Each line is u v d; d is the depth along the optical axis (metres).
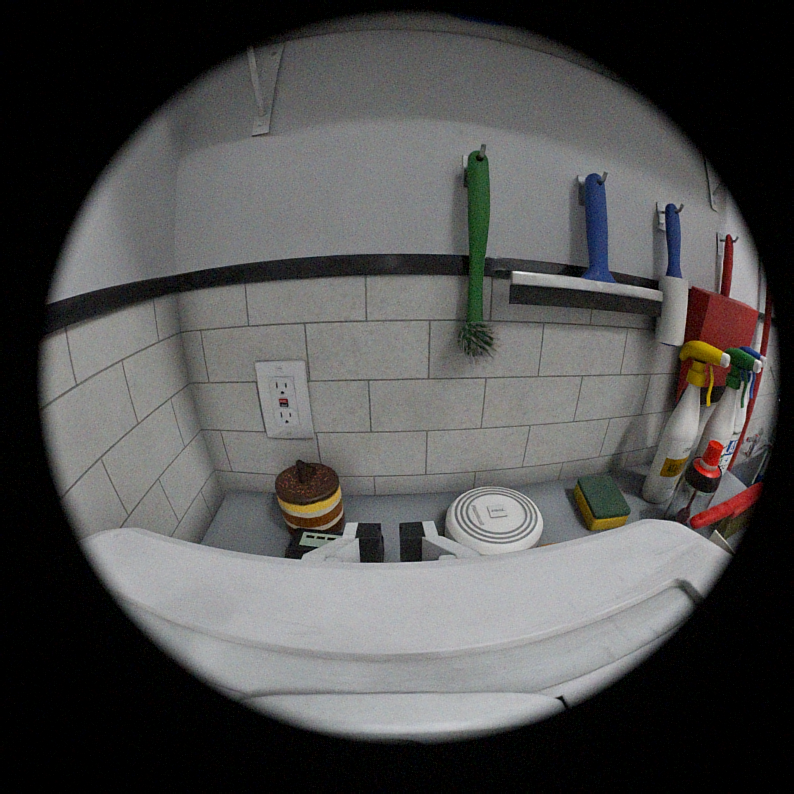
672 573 0.051
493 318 0.397
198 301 0.361
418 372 0.415
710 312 0.353
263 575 0.068
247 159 0.305
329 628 0.051
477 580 0.069
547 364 0.423
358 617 0.056
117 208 0.201
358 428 0.437
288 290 0.369
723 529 0.285
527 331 0.406
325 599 0.061
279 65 0.250
